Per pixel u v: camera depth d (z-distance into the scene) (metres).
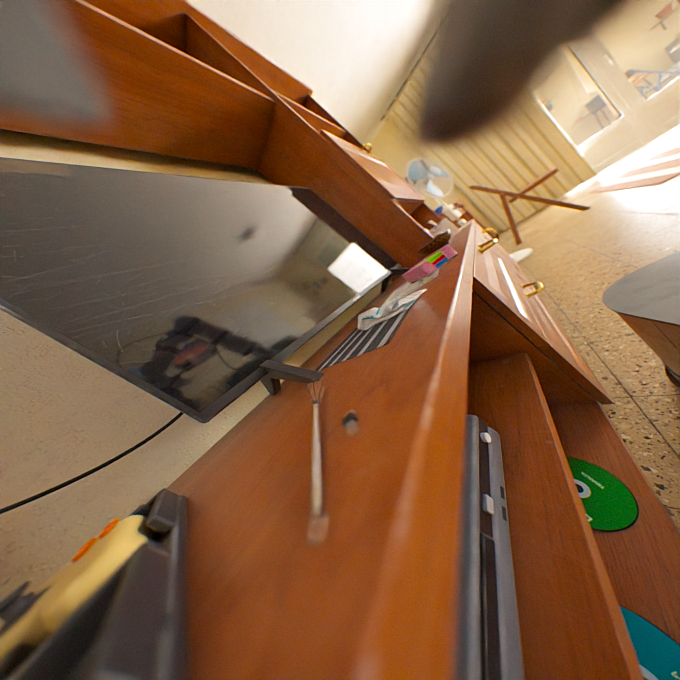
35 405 0.322
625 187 1.437
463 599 0.151
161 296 0.308
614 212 1.236
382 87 2.160
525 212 2.579
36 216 0.277
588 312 0.718
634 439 0.390
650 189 1.192
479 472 0.225
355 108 2.168
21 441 0.299
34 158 0.524
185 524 0.151
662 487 0.326
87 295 0.261
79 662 0.084
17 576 0.249
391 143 2.687
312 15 1.299
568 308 0.797
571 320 0.736
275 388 0.396
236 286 0.389
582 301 0.781
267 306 0.403
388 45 1.801
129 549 0.119
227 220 0.473
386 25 1.644
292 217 0.637
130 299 0.284
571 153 2.125
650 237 0.843
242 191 0.568
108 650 0.058
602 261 0.910
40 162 0.319
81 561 0.127
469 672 0.126
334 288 0.554
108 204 0.341
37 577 0.254
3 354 0.332
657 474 0.340
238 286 0.391
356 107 2.165
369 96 2.151
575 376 0.392
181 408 0.251
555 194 2.384
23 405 0.316
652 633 0.211
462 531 0.184
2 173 0.283
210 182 0.515
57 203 0.300
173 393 0.254
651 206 1.034
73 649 0.085
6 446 0.290
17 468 0.286
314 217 0.717
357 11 1.436
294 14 1.241
